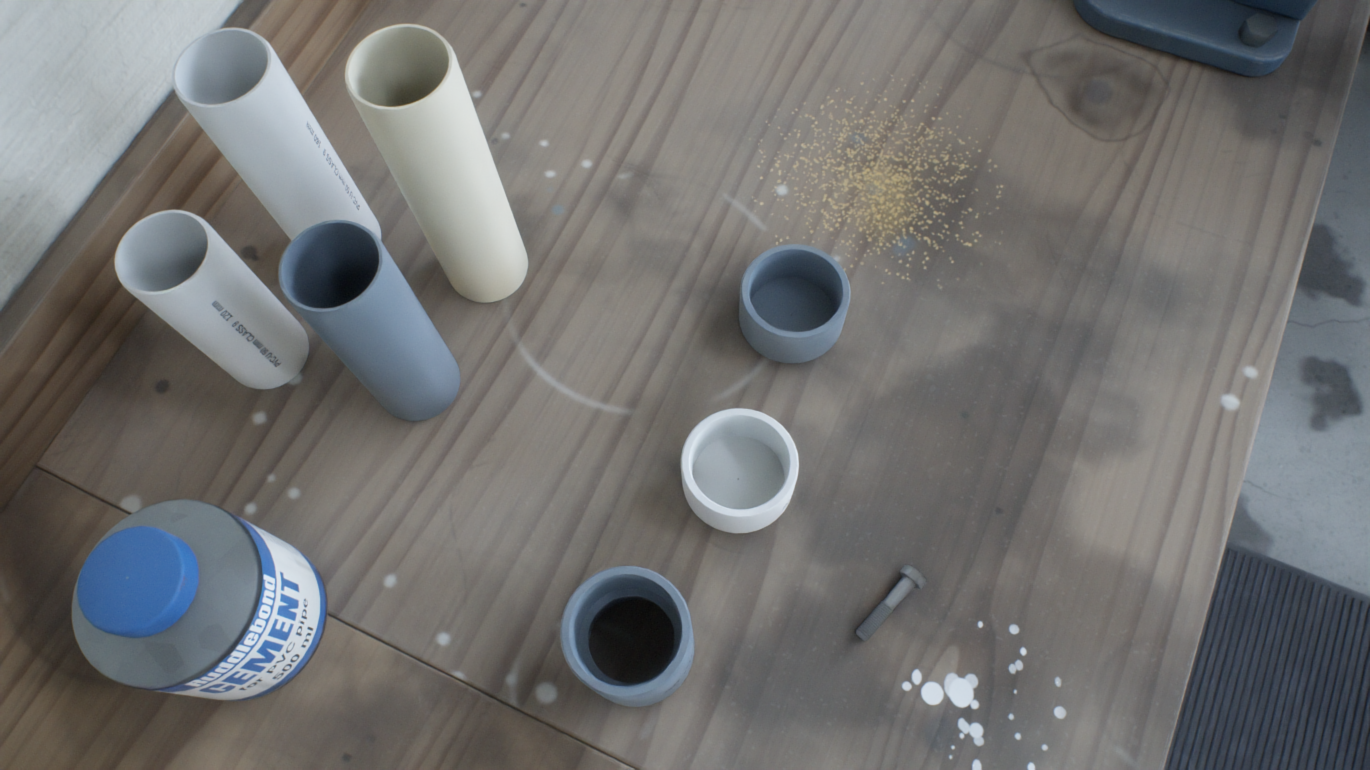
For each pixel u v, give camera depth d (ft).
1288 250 1.827
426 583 1.680
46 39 1.558
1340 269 5.035
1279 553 4.514
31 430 1.755
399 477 1.755
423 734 1.587
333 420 1.804
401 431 1.788
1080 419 1.726
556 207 1.950
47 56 1.571
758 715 1.570
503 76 2.081
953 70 2.023
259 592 1.411
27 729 1.624
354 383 1.830
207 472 1.779
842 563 1.654
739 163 1.965
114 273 1.792
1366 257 5.053
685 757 1.553
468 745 1.577
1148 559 1.628
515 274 1.838
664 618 1.636
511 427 1.779
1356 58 1.982
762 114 2.007
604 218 1.934
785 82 2.035
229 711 1.617
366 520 1.728
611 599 1.538
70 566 1.726
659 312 1.850
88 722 1.623
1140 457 1.694
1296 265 1.815
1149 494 1.669
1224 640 4.372
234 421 1.814
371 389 1.661
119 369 1.869
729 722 1.569
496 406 1.796
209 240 1.499
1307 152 1.904
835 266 1.722
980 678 1.573
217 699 1.577
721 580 1.655
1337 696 4.259
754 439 1.718
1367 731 4.200
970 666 1.580
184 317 1.538
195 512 1.443
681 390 1.788
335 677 1.629
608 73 2.069
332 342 1.469
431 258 1.922
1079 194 1.897
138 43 1.725
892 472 1.709
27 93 1.564
